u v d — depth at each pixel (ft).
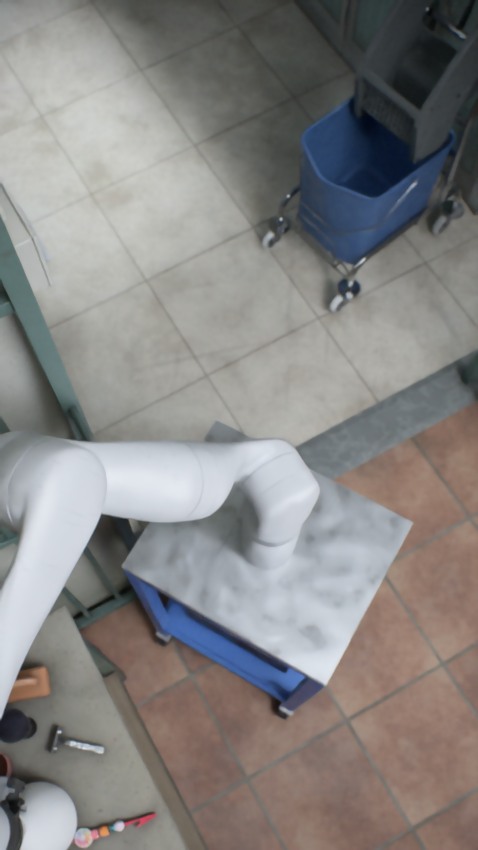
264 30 8.708
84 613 6.231
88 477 2.038
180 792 6.136
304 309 7.507
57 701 3.956
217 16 8.813
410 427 7.031
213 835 6.020
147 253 7.811
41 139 8.360
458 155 6.529
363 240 6.816
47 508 1.961
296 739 6.222
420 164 6.969
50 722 3.924
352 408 7.140
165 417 7.208
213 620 4.015
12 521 2.035
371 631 6.469
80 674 3.995
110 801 3.787
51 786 3.706
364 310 7.470
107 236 7.905
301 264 7.676
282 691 5.645
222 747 6.230
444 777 6.071
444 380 7.166
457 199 7.299
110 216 7.983
